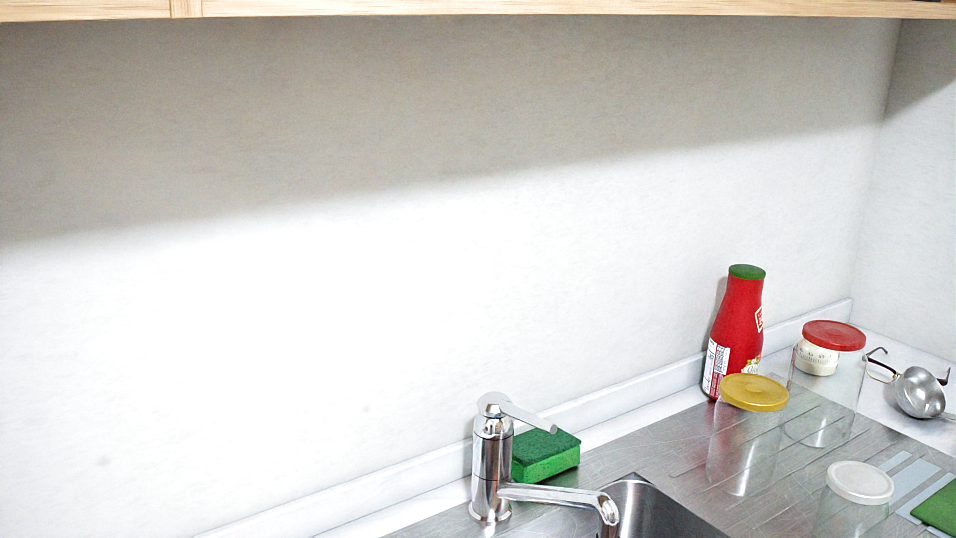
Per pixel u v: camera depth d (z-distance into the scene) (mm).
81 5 422
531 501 875
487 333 1002
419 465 980
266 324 815
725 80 1127
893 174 1427
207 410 805
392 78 815
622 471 1055
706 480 1043
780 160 1268
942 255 1382
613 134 1027
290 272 813
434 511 968
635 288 1148
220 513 850
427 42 826
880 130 1429
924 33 1336
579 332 1105
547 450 1027
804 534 944
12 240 650
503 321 1012
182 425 793
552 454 1024
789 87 1223
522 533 951
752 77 1161
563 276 1052
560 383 1114
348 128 803
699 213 1184
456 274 944
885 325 1492
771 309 1389
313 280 832
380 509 965
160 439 783
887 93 1406
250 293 794
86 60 642
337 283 851
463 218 924
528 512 968
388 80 813
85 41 637
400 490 974
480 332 995
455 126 879
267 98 743
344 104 792
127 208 698
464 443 1020
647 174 1089
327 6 505
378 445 953
